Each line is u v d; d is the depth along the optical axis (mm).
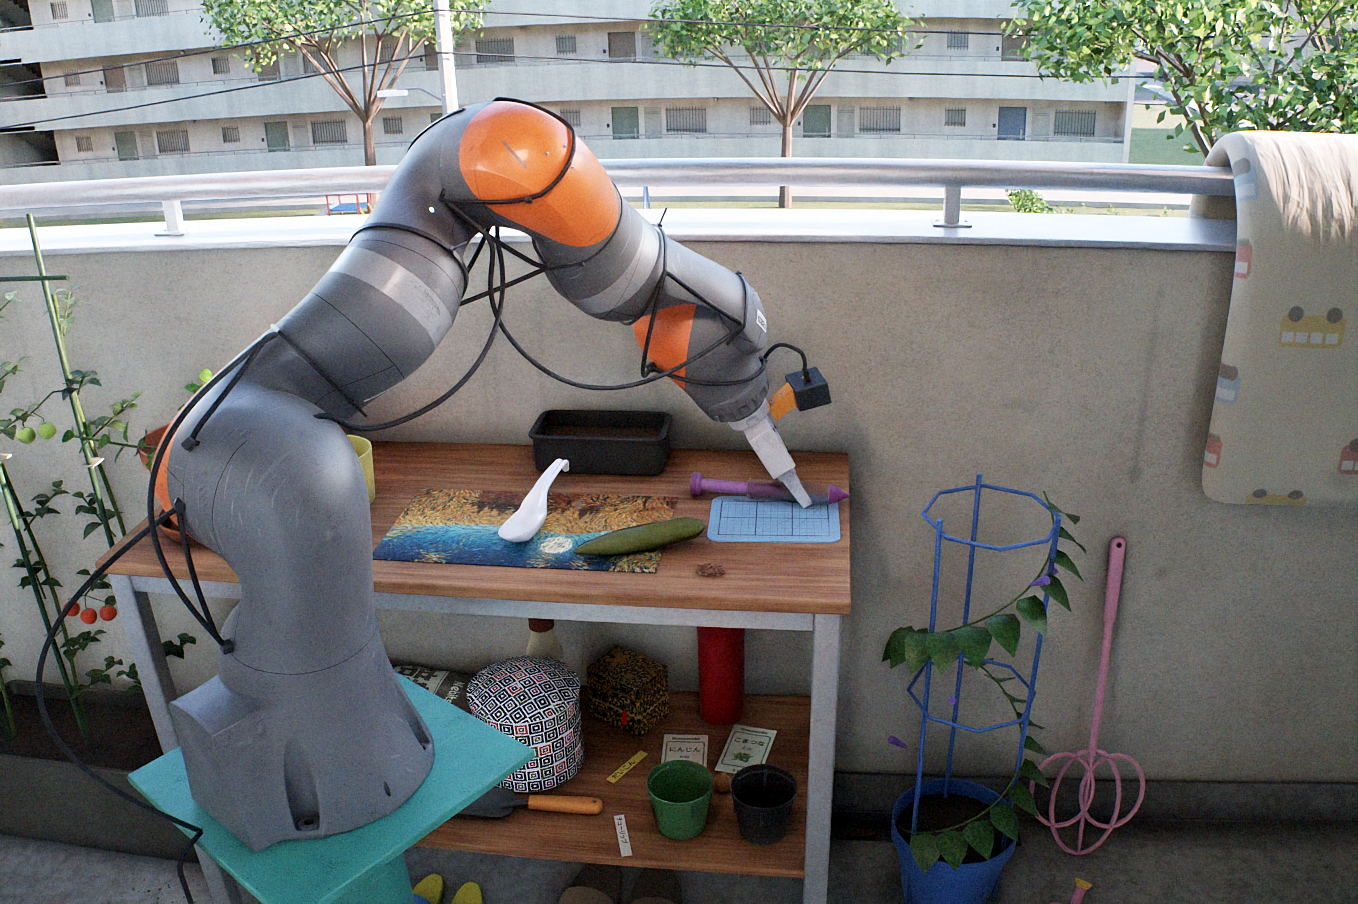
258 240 1748
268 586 989
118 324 1855
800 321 1695
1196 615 1811
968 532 1804
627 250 1268
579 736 1768
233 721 1038
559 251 1212
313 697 1064
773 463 1497
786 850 1607
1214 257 1565
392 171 1741
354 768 1097
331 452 998
